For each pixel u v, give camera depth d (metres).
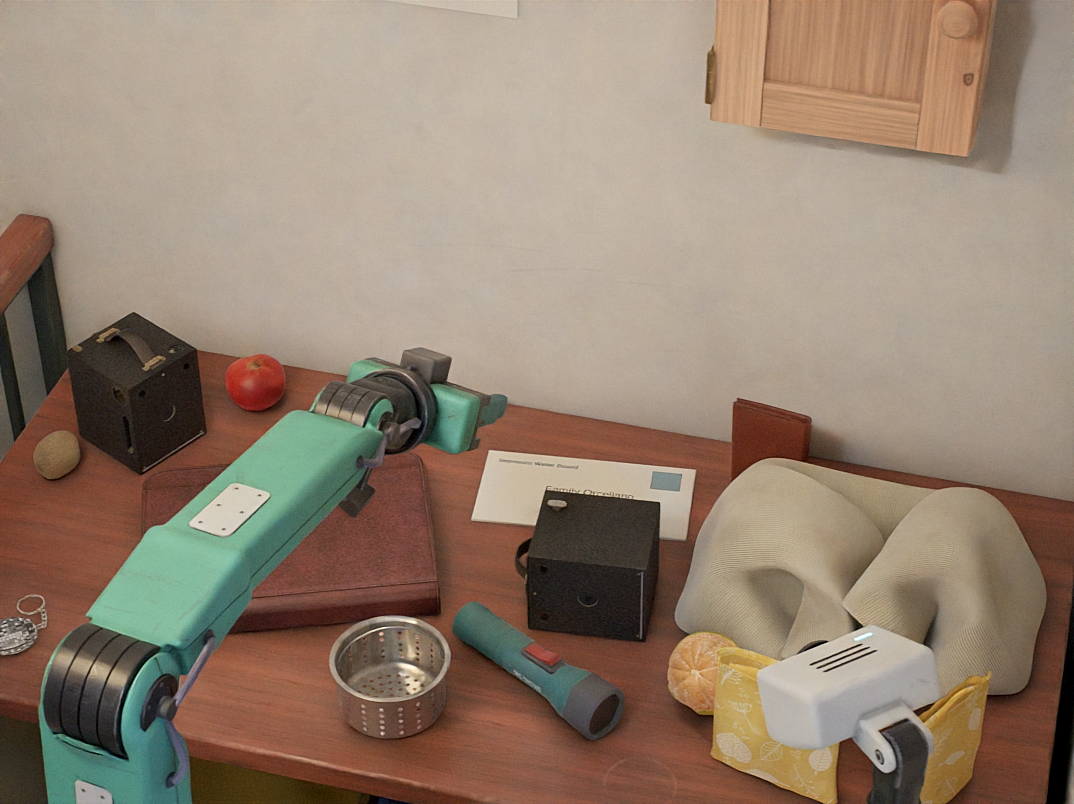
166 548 1.533
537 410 2.421
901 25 1.939
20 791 2.496
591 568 2.096
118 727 1.441
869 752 1.342
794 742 1.362
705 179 2.192
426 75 2.205
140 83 2.305
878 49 1.960
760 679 1.379
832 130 2.015
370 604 2.146
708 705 2.043
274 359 2.403
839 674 1.350
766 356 2.304
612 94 2.161
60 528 2.272
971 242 2.154
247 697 2.088
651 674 2.112
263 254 2.401
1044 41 2.006
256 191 2.351
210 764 2.780
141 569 1.520
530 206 2.268
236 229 2.390
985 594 2.036
